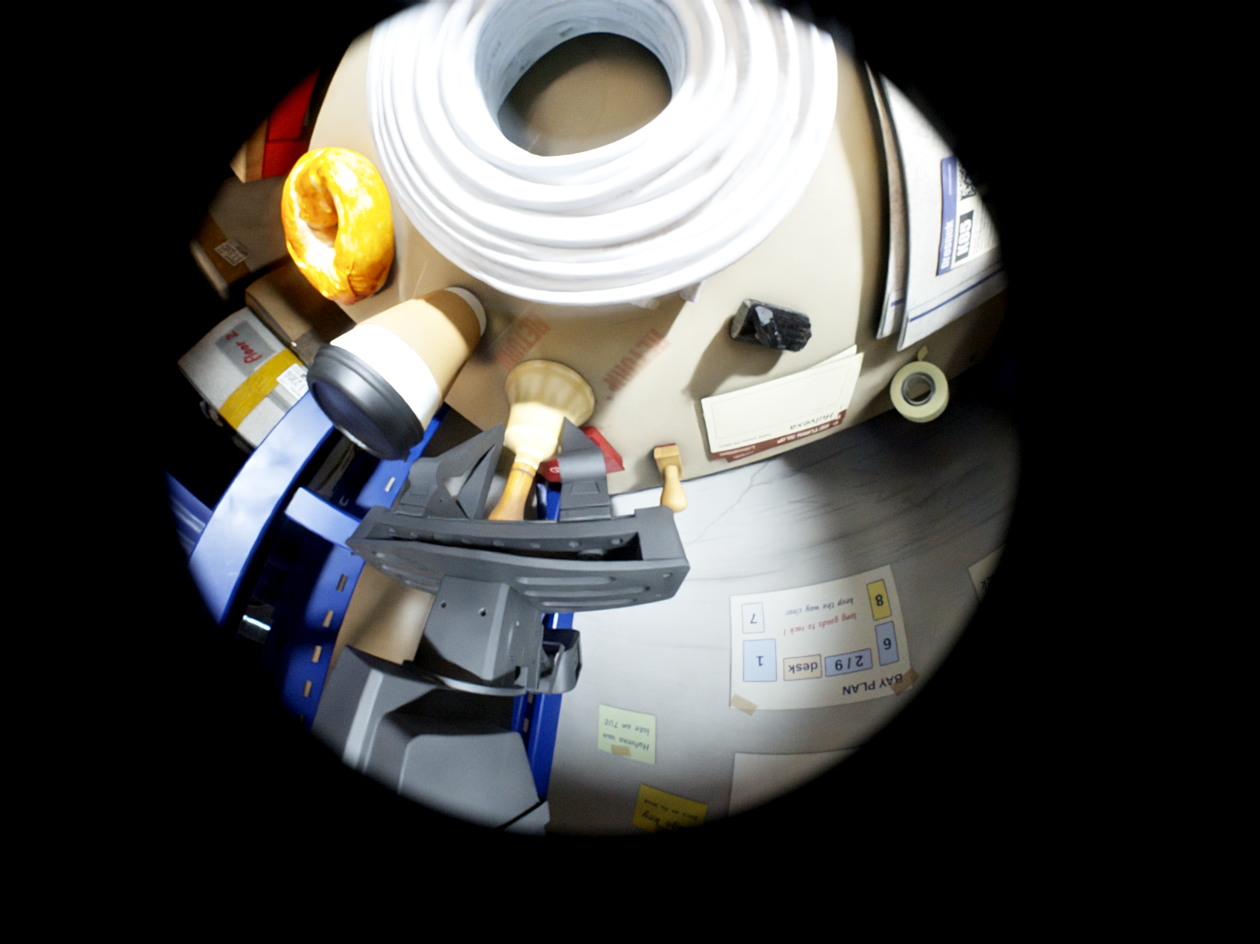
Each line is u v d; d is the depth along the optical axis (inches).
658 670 7.35
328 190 2.04
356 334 2.50
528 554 3.38
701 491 13.35
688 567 2.20
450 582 2.29
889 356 4.23
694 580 9.99
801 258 3.44
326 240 3.09
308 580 4.18
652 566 2.15
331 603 4.55
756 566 8.56
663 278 2.65
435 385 3.67
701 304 4.81
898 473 5.84
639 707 6.13
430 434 12.67
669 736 4.37
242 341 4.30
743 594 8.03
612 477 11.64
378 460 9.41
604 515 2.97
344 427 3.04
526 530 2.85
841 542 6.45
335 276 3.27
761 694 4.16
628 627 9.91
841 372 5.03
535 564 2.06
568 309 5.37
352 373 2.21
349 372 2.19
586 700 7.36
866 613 3.76
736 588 8.44
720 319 4.99
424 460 3.82
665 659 7.64
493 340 6.26
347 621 11.49
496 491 28.38
